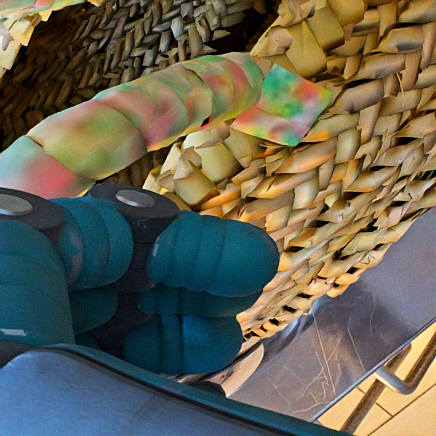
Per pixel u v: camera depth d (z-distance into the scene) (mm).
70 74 412
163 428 64
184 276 121
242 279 122
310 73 230
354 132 243
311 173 244
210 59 214
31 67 379
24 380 67
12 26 240
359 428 1617
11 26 240
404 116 254
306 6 225
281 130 230
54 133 170
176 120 191
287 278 273
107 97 180
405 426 1573
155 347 150
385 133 247
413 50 241
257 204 242
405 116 254
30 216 105
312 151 238
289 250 267
